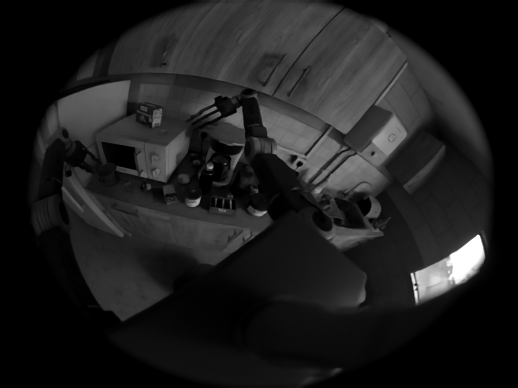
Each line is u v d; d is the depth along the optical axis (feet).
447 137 1.597
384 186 4.524
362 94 1.203
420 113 1.725
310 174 3.890
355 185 4.387
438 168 2.252
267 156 1.318
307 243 0.515
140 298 1.993
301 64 0.975
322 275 0.425
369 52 0.567
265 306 0.270
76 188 1.008
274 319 0.185
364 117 2.178
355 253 5.163
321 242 0.548
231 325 0.209
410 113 1.870
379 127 1.853
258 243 0.437
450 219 1.660
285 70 1.064
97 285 1.341
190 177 2.261
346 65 0.876
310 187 3.973
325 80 1.132
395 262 3.219
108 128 1.187
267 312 0.229
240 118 2.479
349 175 3.960
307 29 0.486
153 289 2.446
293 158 3.405
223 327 0.197
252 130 1.417
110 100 1.024
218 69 1.007
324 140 2.953
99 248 2.214
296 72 1.079
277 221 0.542
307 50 0.786
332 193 4.298
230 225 2.104
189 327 0.165
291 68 1.035
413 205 3.322
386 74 0.787
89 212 1.625
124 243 2.912
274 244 0.457
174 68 0.867
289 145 3.083
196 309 0.215
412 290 1.866
